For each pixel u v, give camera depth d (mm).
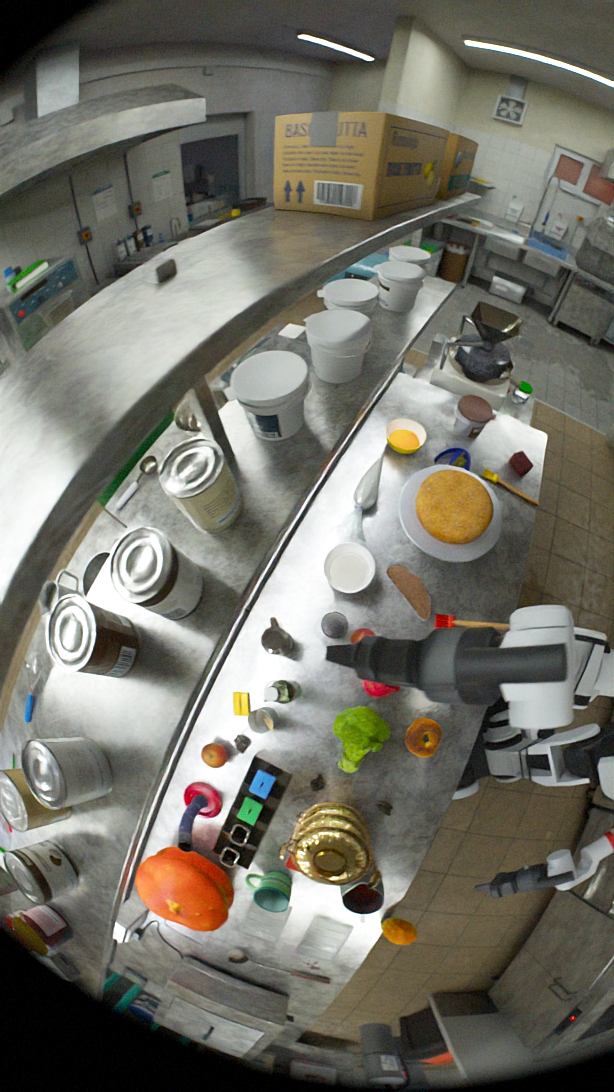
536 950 522
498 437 1278
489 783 1331
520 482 1182
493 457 1220
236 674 728
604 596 1985
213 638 404
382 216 409
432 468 1011
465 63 1508
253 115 1752
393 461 1138
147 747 295
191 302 226
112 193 1198
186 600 382
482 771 1238
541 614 291
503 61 1234
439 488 913
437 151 402
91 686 311
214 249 296
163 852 348
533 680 241
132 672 345
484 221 3469
